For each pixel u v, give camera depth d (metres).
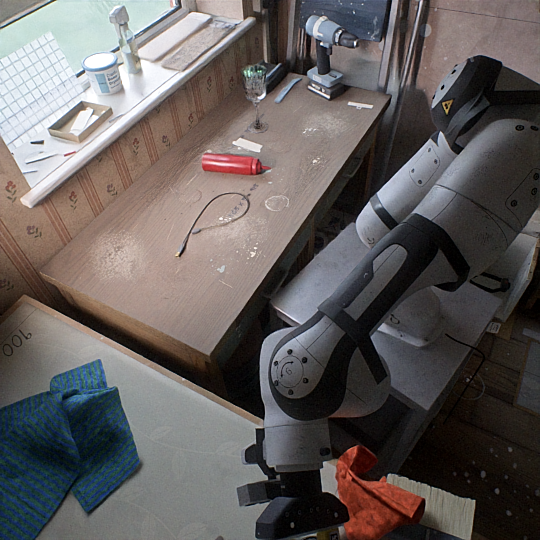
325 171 1.414
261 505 0.835
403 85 1.784
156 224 1.312
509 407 1.729
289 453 0.587
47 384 1.013
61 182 1.161
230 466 0.881
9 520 0.840
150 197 1.387
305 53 2.005
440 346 1.094
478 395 1.766
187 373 1.898
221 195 1.371
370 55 1.869
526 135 0.495
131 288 1.170
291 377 0.506
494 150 0.504
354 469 0.832
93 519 0.837
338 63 1.961
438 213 0.518
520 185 0.495
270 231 1.267
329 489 0.845
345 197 2.154
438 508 0.782
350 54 1.908
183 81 1.437
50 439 0.895
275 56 1.954
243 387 1.728
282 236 1.253
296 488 0.588
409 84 1.872
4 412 0.974
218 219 1.309
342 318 0.503
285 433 0.596
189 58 1.479
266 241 1.245
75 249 1.268
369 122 1.563
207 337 1.065
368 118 1.578
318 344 0.508
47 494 0.865
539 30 1.528
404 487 0.806
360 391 0.537
